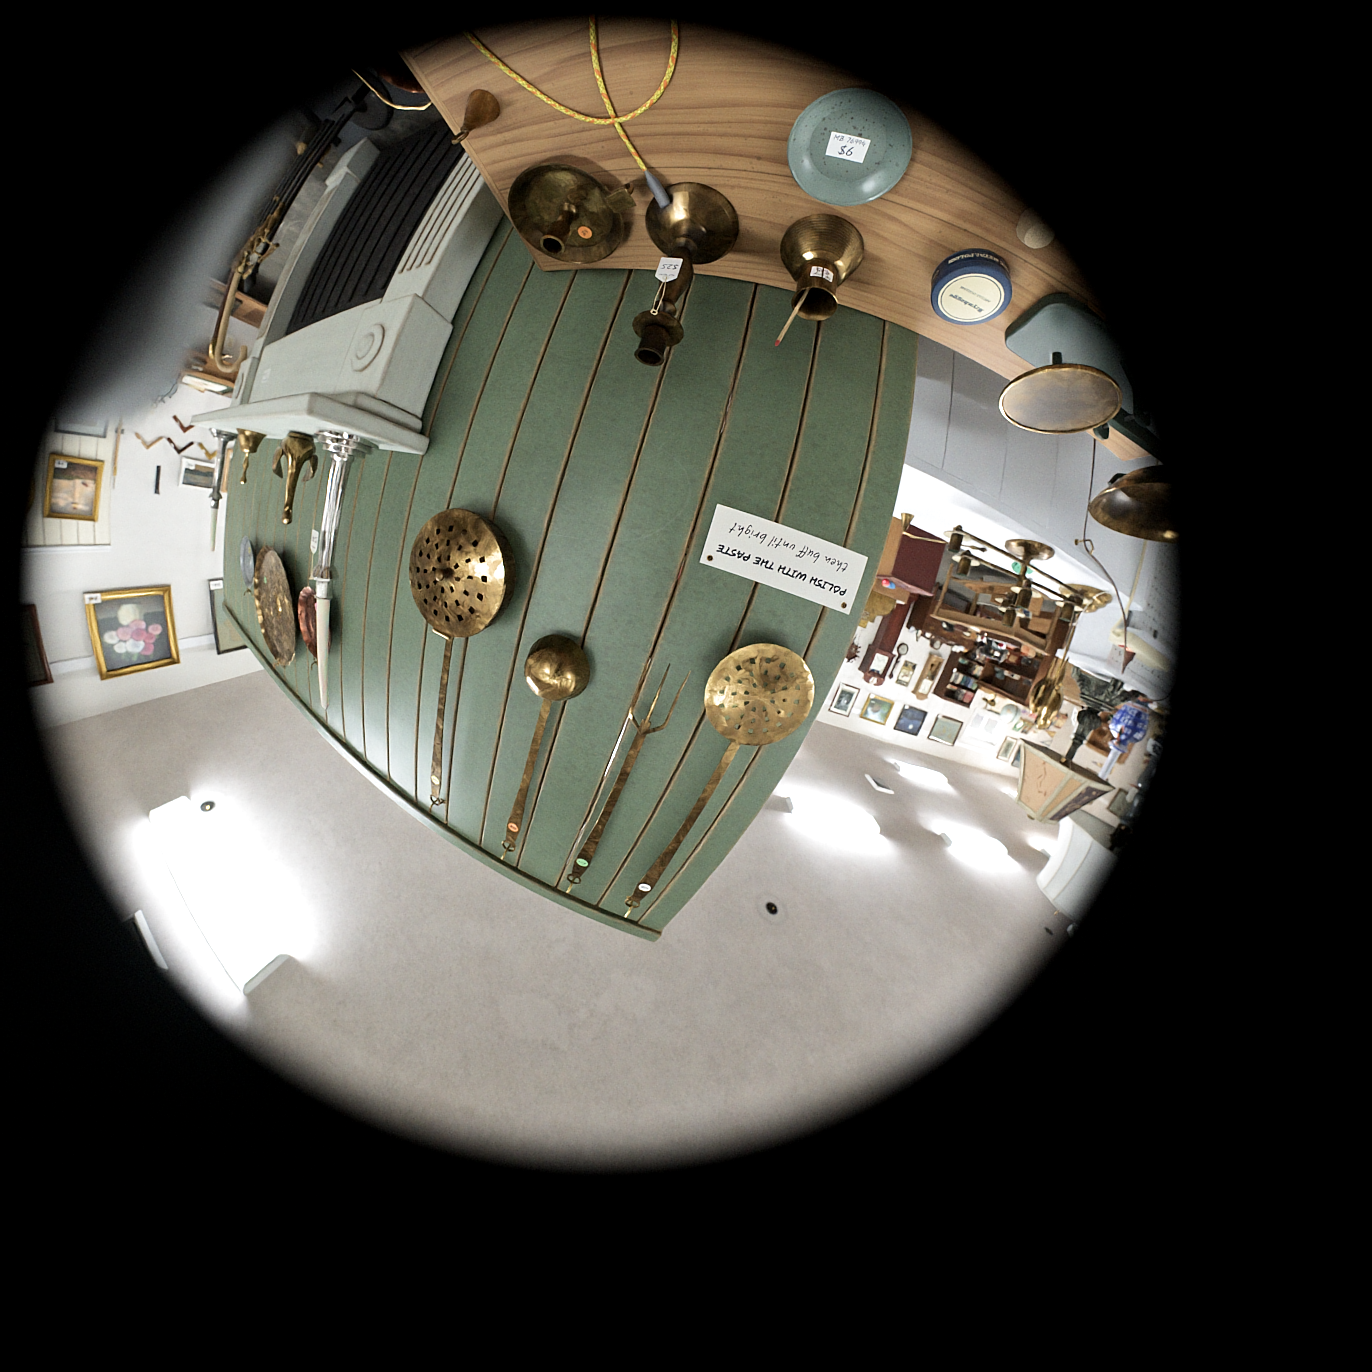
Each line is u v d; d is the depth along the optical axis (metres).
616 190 0.188
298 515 0.570
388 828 1.454
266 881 0.807
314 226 0.434
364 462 0.478
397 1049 0.461
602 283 0.328
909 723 4.467
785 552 0.309
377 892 1.066
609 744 0.393
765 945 1.211
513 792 0.452
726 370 0.304
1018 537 0.337
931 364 0.325
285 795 1.284
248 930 0.554
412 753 0.516
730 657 0.311
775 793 2.811
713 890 1.618
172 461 1.068
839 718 4.949
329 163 0.397
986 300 0.122
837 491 0.286
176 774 0.918
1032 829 2.000
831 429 0.279
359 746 0.579
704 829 0.368
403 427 0.369
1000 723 3.850
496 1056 0.553
